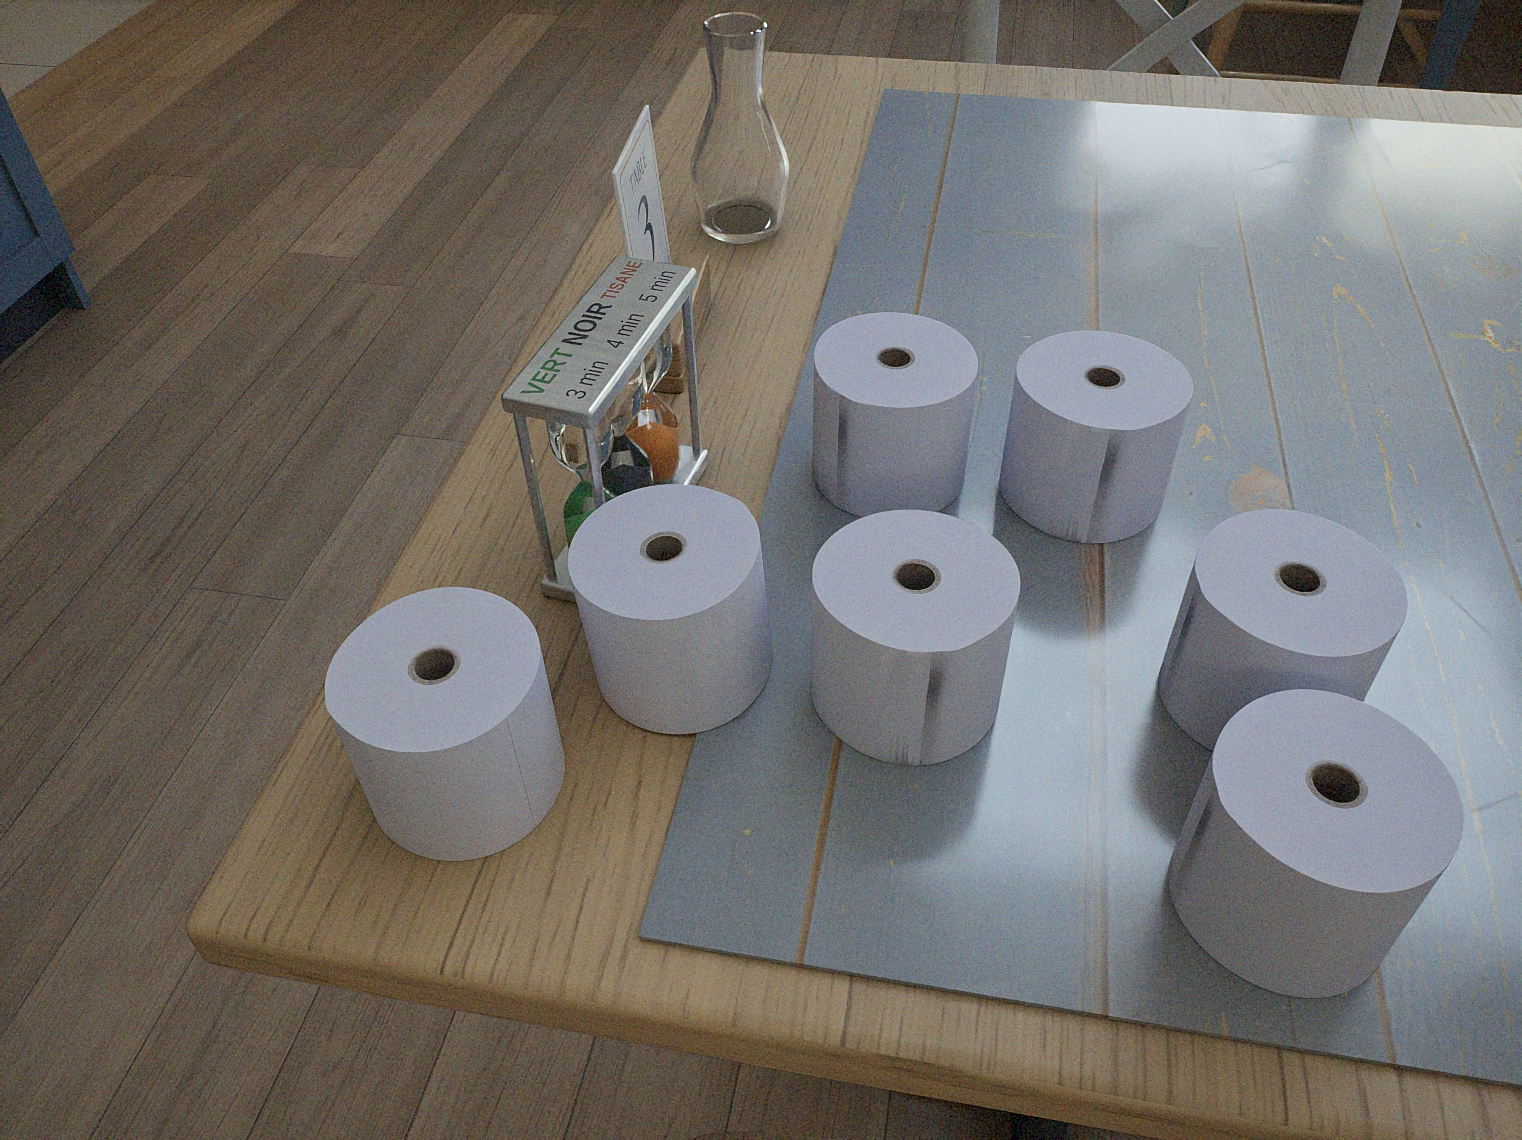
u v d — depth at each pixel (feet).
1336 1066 1.088
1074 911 1.195
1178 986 1.137
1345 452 1.697
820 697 1.349
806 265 2.101
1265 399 1.788
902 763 1.323
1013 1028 1.119
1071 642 1.450
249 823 1.297
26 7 9.929
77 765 4.363
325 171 7.698
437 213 7.272
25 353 6.276
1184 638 1.304
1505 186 2.244
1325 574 1.261
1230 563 1.275
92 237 7.143
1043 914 1.193
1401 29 7.628
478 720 1.153
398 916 1.214
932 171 2.327
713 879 1.228
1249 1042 1.103
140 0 9.992
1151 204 2.218
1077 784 1.303
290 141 8.021
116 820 4.190
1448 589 1.502
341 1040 3.612
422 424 5.777
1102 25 9.210
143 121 8.292
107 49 9.239
